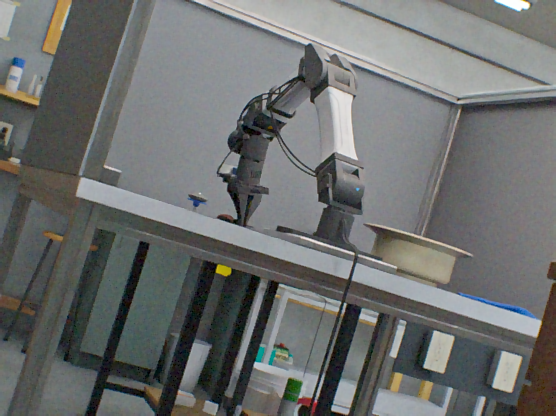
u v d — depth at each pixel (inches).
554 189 96.68
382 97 115.88
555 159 98.04
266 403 169.80
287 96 83.74
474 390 124.18
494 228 104.36
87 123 65.38
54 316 63.11
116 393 186.12
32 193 88.62
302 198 113.26
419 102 117.51
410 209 117.88
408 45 246.25
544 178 98.78
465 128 116.53
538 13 234.57
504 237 102.13
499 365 123.07
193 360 211.22
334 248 68.97
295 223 113.15
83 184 62.53
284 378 169.86
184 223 64.83
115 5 70.44
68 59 88.86
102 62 67.66
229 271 207.79
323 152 75.65
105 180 63.03
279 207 112.40
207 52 108.64
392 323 116.17
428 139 118.17
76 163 64.45
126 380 203.34
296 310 240.56
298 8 237.30
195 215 65.05
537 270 95.24
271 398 169.82
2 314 219.97
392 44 244.95
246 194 86.33
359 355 246.02
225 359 162.62
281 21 236.18
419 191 118.15
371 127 115.63
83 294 217.89
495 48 253.48
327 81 77.50
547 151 99.72
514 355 123.64
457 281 107.91
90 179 62.70
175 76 107.61
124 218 63.91
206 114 108.99
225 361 162.48
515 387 125.91
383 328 116.48
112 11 70.96
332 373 121.76
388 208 116.92
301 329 241.16
